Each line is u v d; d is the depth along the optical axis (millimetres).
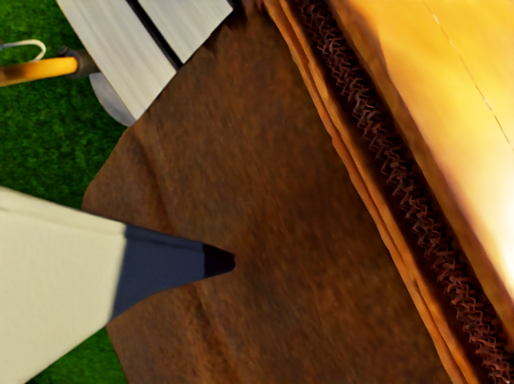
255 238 67
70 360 1521
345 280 60
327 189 60
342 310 61
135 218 82
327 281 61
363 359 60
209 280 73
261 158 64
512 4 59
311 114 60
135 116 377
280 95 62
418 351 57
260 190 65
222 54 66
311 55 52
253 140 65
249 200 66
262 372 70
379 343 59
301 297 64
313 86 54
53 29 1031
